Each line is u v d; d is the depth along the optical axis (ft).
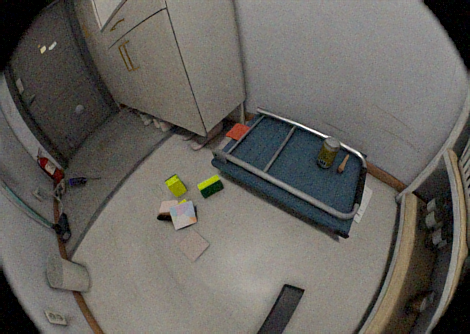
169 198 2.431
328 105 1.921
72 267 1.346
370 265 1.356
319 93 1.879
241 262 1.764
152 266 1.806
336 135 2.183
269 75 2.160
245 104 2.962
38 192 1.883
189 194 2.428
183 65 1.506
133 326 1.192
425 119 0.860
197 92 1.852
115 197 2.592
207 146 2.977
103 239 2.080
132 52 1.674
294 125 2.219
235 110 2.977
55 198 2.655
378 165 1.920
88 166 3.387
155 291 1.584
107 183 2.848
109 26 1.327
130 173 2.876
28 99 1.371
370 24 0.694
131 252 1.938
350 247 1.593
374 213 1.754
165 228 2.139
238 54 2.056
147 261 1.851
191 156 2.888
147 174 2.800
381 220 1.659
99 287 1.525
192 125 2.337
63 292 0.934
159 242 2.017
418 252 0.909
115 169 3.057
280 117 2.329
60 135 3.360
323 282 1.429
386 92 1.157
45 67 1.497
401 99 1.037
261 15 1.399
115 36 1.509
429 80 0.521
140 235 2.100
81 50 2.356
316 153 2.007
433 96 0.582
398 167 1.619
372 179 2.070
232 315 1.367
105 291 1.499
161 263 1.831
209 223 2.119
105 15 1.328
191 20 1.182
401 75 0.844
